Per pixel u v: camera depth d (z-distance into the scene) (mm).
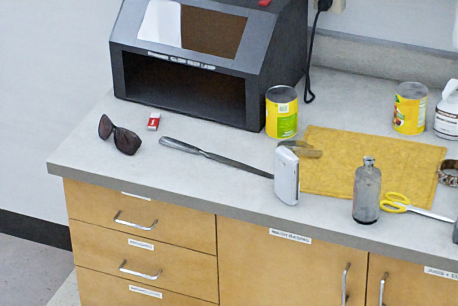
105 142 2576
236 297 2582
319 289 2460
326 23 2765
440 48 2678
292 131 2563
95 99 3224
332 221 2320
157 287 2676
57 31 3133
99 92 3202
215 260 2539
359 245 2294
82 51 3138
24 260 3610
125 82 2687
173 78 2774
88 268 2738
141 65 2810
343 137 2558
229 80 2760
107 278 2727
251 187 2422
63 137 3366
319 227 2309
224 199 2390
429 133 2569
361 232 2288
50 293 3479
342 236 2298
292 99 2518
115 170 2486
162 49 2578
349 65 2786
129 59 2742
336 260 2390
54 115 3328
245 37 2521
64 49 3161
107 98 2728
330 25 2764
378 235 2279
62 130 3351
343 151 2514
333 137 2559
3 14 3177
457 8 2471
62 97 3272
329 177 2435
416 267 2312
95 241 2666
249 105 2547
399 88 2543
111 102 2713
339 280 2420
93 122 2644
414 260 2258
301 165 2474
